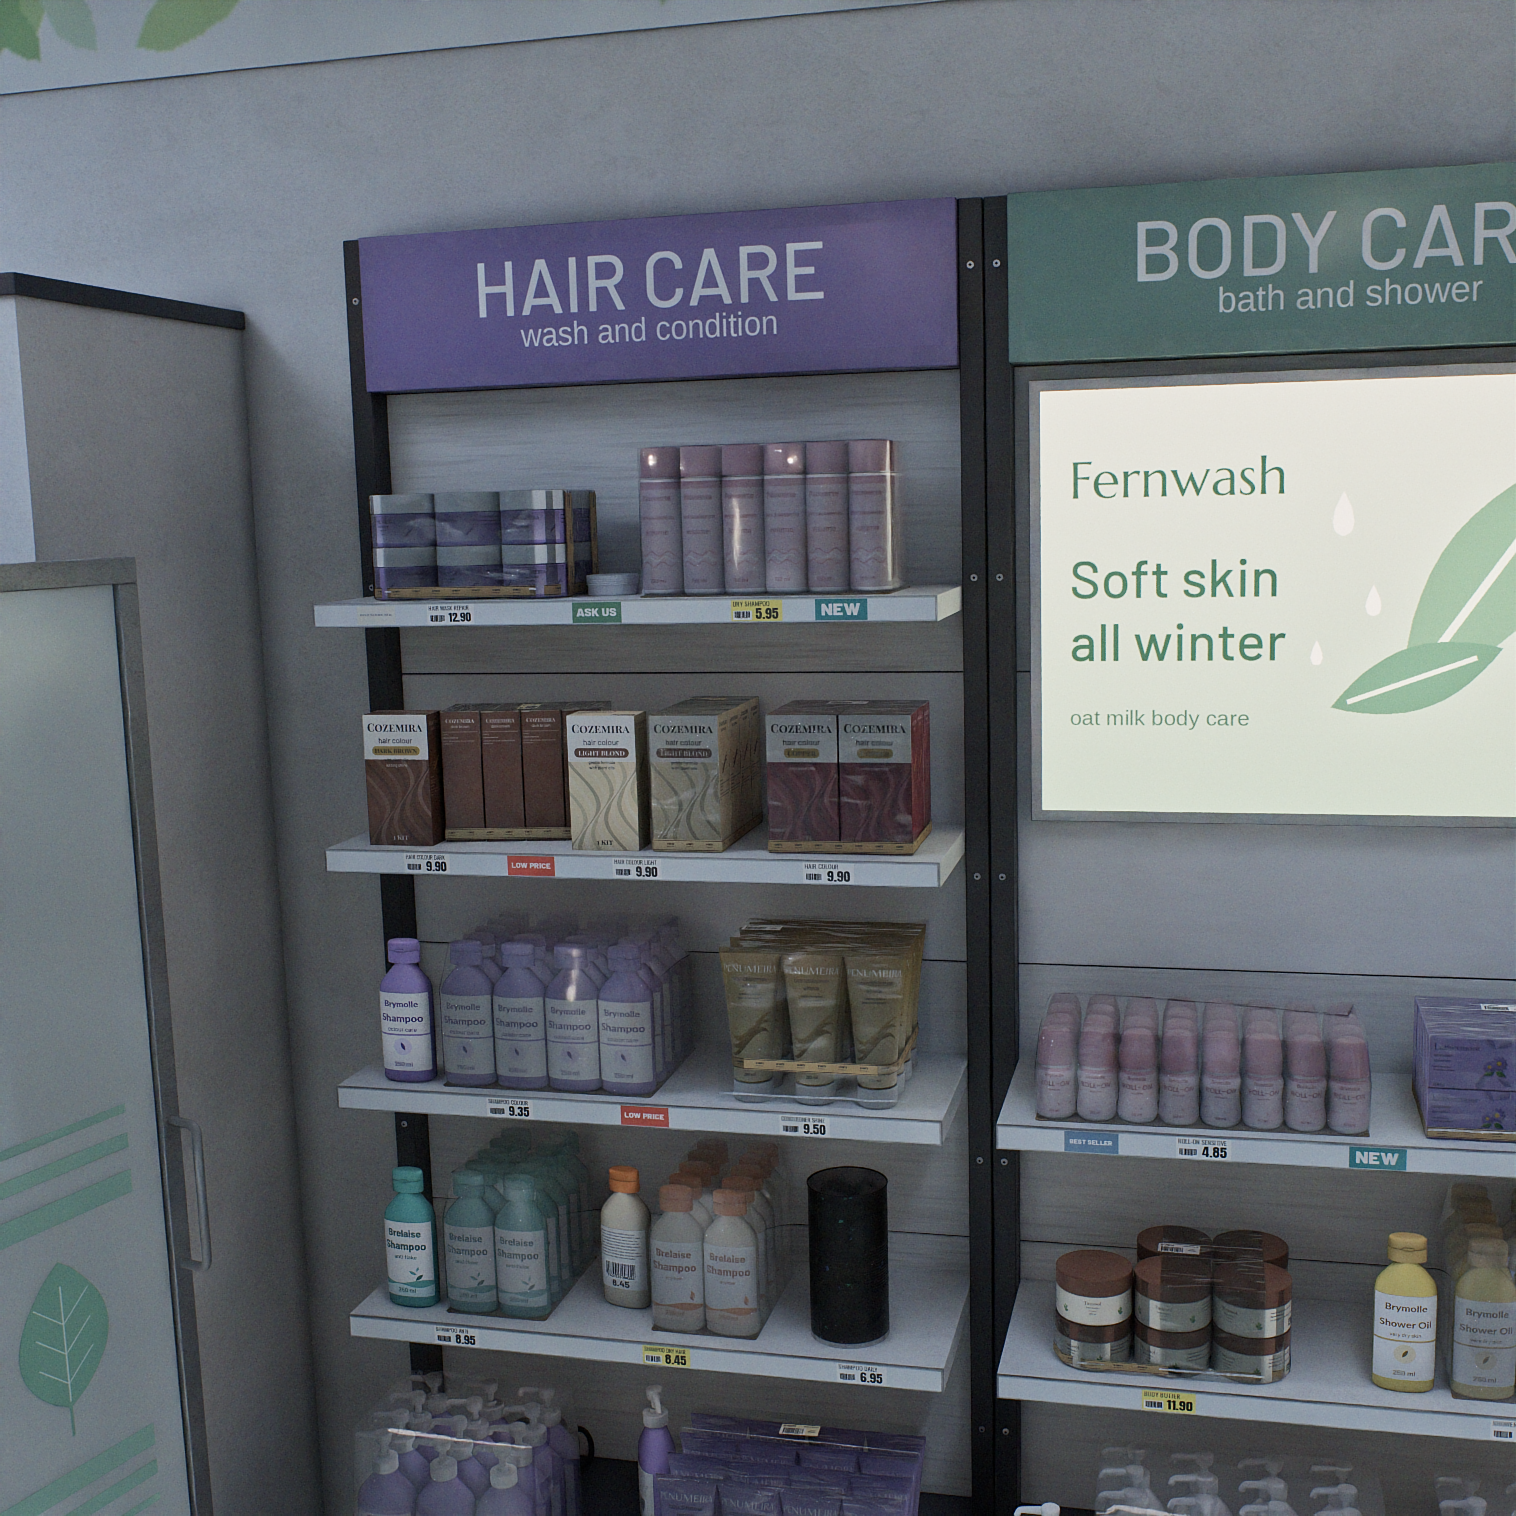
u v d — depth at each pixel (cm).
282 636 256.0
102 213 253.0
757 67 227.9
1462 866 218.7
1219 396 214.5
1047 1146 209.2
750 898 241.5
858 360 221.3
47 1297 199.0
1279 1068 204.7
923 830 220.4
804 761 214.1
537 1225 230.2
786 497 210.7
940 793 233.1
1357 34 210.4
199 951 241.5
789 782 214.9
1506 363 206.3
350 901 259.7
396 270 234.0
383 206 242.8
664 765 217.7
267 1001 259.1
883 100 224.7
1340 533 213.5
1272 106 213.9
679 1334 226.7
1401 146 211.1
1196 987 228.8
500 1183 240.1
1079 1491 242.8
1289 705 217.9
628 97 232.5
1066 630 223.0
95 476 217.9
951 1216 241.4
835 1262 220.3
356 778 256.5
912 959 220.4
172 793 234.9
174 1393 216.6
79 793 200.2
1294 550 215.0
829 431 229.5
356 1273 268.8
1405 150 211.1
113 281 254.2
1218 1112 206.1
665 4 228.9
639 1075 223.3
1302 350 209.0
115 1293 207.8
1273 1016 213.9
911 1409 247.0
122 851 206.0
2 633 190.1
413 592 223.9
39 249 256.3
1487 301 203.0
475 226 240.0
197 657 240.4
